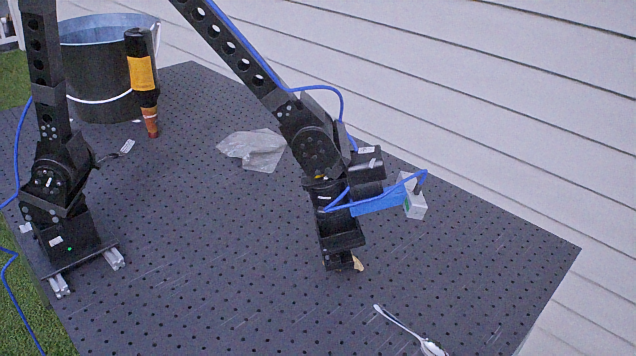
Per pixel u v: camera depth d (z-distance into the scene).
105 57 1.034
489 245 0.805
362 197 0.633
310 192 0.643
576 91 0.802
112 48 1.026
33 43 0.546
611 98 0.762
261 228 0.824
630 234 0.816
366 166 0.605
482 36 0.893
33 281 1.445
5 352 1.374
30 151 1.025
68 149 0.618
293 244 0.790
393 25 1.036
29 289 1.613
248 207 0.876
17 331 1.449
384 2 1.035
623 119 0.757
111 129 1.132
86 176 0.703
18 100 3.079
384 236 0.818
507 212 0.893
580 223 0.883
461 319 0.659
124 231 0.799
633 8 0.680
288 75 1.388
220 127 1.162
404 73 1.077
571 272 0.943
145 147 1.060
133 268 0.722
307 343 0.615
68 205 0.676
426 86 1.044
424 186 0.963
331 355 0.600
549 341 1.046
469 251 0.790
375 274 0.735
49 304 1.532
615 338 0.915
